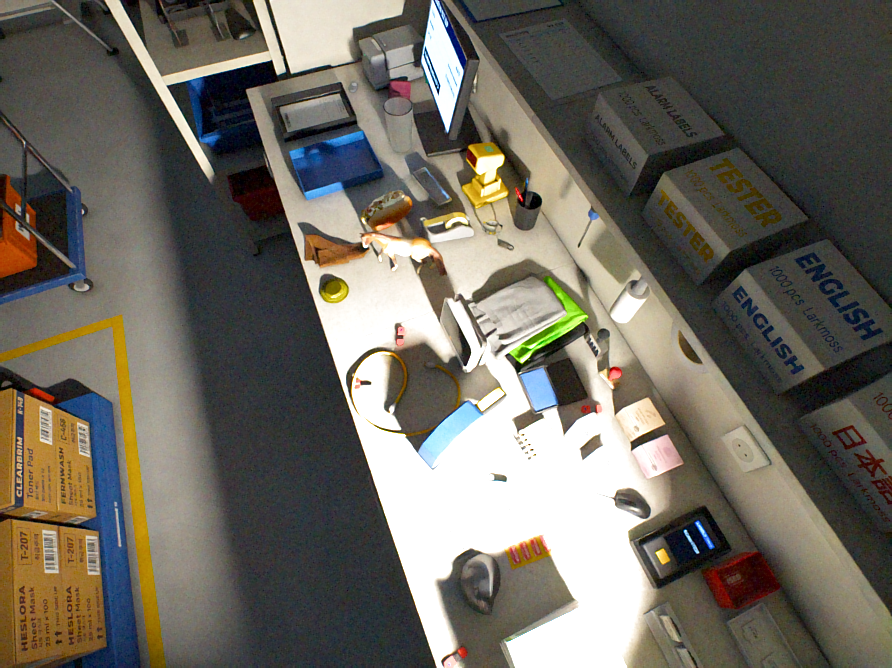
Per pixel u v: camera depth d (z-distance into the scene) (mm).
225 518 1855
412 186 1464
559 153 769
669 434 1119
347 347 1211
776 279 548
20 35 3293
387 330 1235
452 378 1176
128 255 2424
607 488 1061
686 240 630
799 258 563
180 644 1659
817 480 526
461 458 1087
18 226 2121
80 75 3087
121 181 2657
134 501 1877
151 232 2493
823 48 566
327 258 1326
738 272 655
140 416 2037
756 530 993
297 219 1399
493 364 1195
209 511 1866
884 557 490
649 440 1112
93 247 2445
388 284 1299
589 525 1024
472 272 1321
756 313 561
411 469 1074
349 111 1612
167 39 1652
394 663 1646
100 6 3360
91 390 2088
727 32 677
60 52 3201
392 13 1658
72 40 3265
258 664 1637
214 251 2442
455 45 1230
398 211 1358
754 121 687
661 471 1018
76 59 3166
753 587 968
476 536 1012
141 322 2247
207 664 1634
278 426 2027
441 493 1051
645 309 1105
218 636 1673
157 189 2632
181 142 2803
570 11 941
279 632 1683
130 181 2657
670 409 1147
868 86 536
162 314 2268
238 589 1743
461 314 1143
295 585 1753
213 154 1987
